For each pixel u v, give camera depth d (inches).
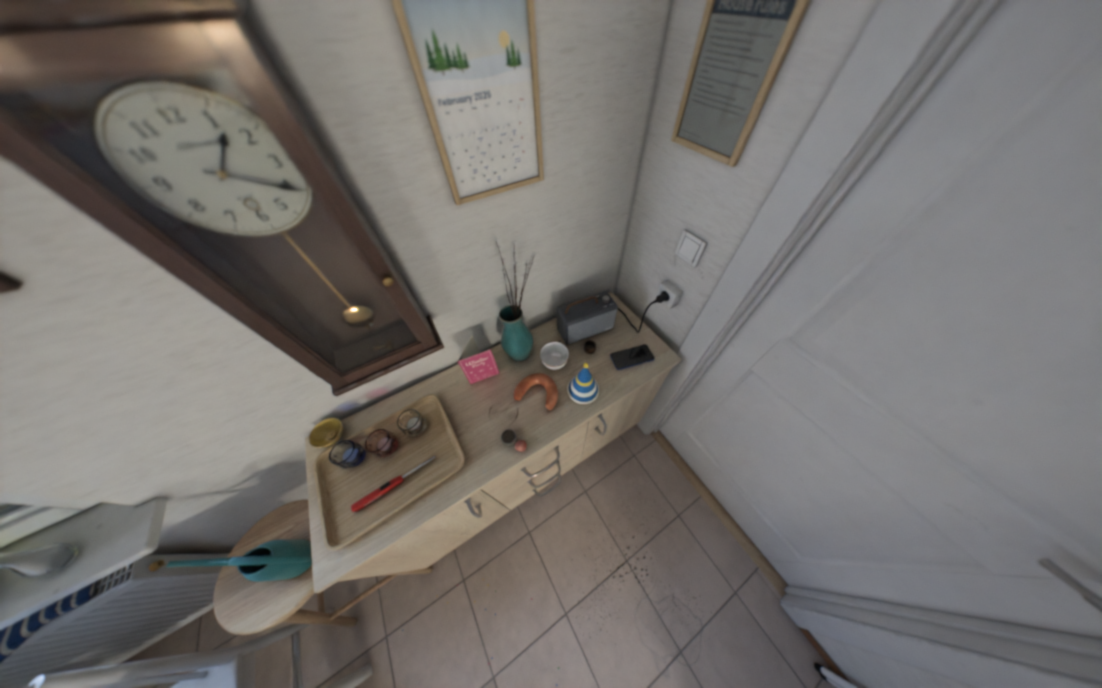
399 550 31.82
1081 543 19.48
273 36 14.76
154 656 44.72
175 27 10.80
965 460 22.74
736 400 40.89
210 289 16.62
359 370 26.36
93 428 22.32
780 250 24.68
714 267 31.03
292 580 31.23
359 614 47.35
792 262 26.89
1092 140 13.68
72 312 17.56
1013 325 17.87
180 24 10.81
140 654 44.87
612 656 44.12
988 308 18.42
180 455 27.73
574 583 49.39
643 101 28.42
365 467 31.72
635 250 40.99
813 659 43.67
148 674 26.21
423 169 22.33
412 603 48.09
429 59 18.14
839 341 26.48
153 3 10.13
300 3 14.53
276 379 27.68
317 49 15.77
